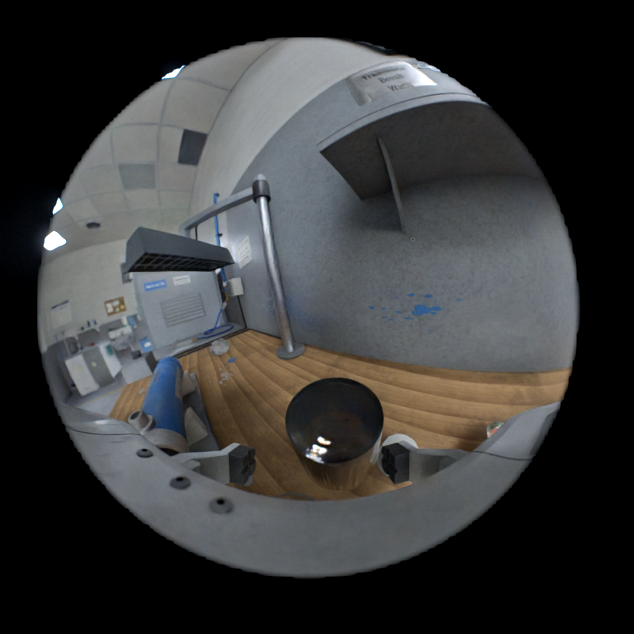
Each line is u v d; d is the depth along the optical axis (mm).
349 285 254
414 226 150
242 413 165
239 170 409
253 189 248
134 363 215
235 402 188
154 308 485
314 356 312
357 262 230
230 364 319
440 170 81
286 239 327
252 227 416
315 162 207
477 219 85
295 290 356
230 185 487
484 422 52
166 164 711
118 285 1411
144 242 149
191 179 1180
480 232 88
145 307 445
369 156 88
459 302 134
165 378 137
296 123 183
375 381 193
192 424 103
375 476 64
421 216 138
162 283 515
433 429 85
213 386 229
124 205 766
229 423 144
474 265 107
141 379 222
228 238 608
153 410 73
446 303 148
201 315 700
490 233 78
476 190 69
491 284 94
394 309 208
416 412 115
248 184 373
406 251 171
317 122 157
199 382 241
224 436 122
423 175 101
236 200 264
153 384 114
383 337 233
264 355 352
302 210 270
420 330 184
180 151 665
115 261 1288
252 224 412
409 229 157
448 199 103
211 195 714
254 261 458
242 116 292
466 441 50
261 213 265
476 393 90
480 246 94
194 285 663
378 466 72
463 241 110
